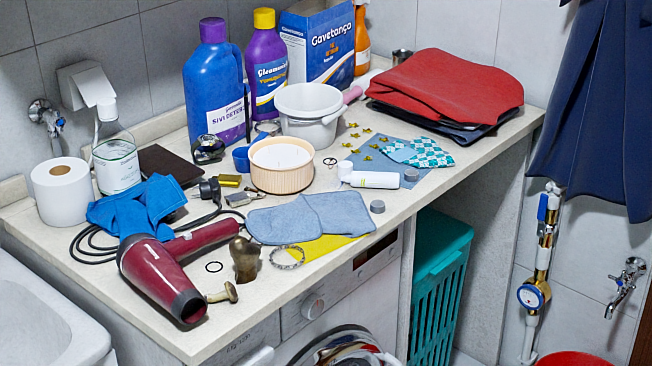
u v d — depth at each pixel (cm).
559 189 197.5
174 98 186.8
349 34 200.6
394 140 183.5
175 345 126.4
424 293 197.2
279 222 150.1
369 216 156.6
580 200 201.9
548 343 228.9
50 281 153.6
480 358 246.5
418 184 167.2
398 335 188.3
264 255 146.2
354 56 211.2
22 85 156.0
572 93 188.5
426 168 172.6
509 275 225.2
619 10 166.2
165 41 178.8
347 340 163.2
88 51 164.5
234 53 178.1
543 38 190.6
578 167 185.4
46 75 159.2
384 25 222.7
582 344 220.5
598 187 189.5
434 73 198.2
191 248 141.0
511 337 238.0
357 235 150.0
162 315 132.2
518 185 209.6
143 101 180.1
